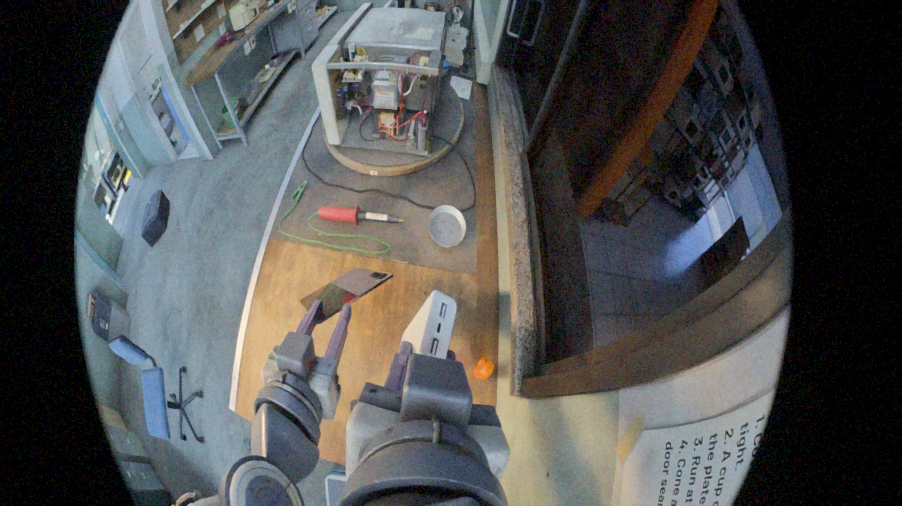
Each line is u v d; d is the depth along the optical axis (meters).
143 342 0.856
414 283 0.618
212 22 1.069
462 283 0.632
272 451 0.113
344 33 0.542
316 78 0.496
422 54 0.567
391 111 0.641
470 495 0.060
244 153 1.845
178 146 1.847
